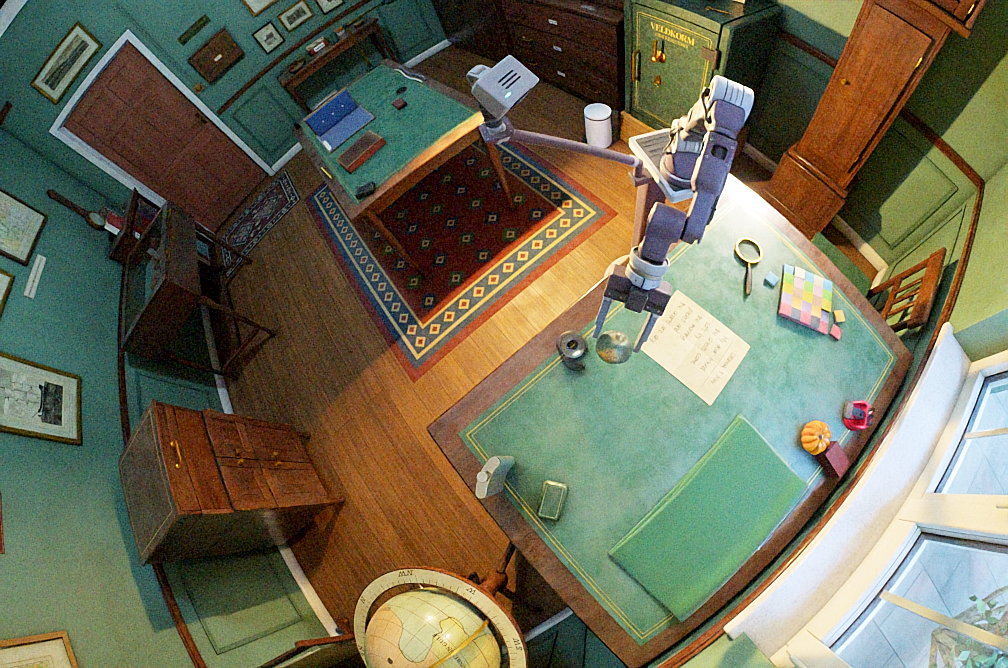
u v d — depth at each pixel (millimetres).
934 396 540
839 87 923
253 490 1222
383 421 1904
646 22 1215
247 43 1778
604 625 684
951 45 433
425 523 1701
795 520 656
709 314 844
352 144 1480
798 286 793
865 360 711
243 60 1871
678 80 1389
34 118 773
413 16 2514
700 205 486
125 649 531
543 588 1502
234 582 1262
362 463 1859
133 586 751
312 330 2190
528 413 869
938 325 631
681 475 756
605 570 726
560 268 1950
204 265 2514
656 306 603
